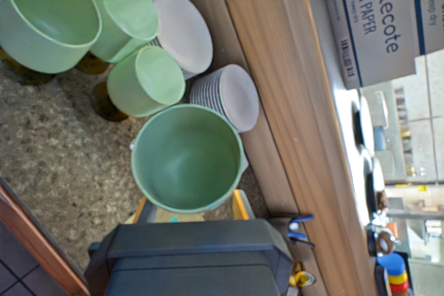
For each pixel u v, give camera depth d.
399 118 2.986
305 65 0.432
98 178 0.371
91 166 0.365
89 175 0.361
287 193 0.688
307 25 0.399
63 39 0.298
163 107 0.320
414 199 3.407
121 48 0.299
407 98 2.839
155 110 0.327
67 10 0.274
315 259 0.771
